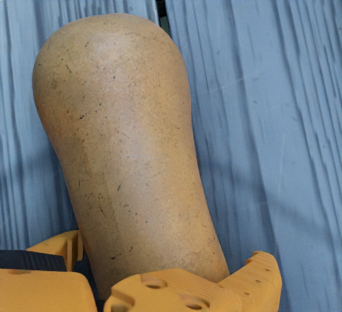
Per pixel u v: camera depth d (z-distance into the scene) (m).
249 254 0.158
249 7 0.170
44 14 0.179
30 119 0.174
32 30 0.179
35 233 0.167
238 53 0.168
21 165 0.172
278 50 0.167
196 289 0.075
